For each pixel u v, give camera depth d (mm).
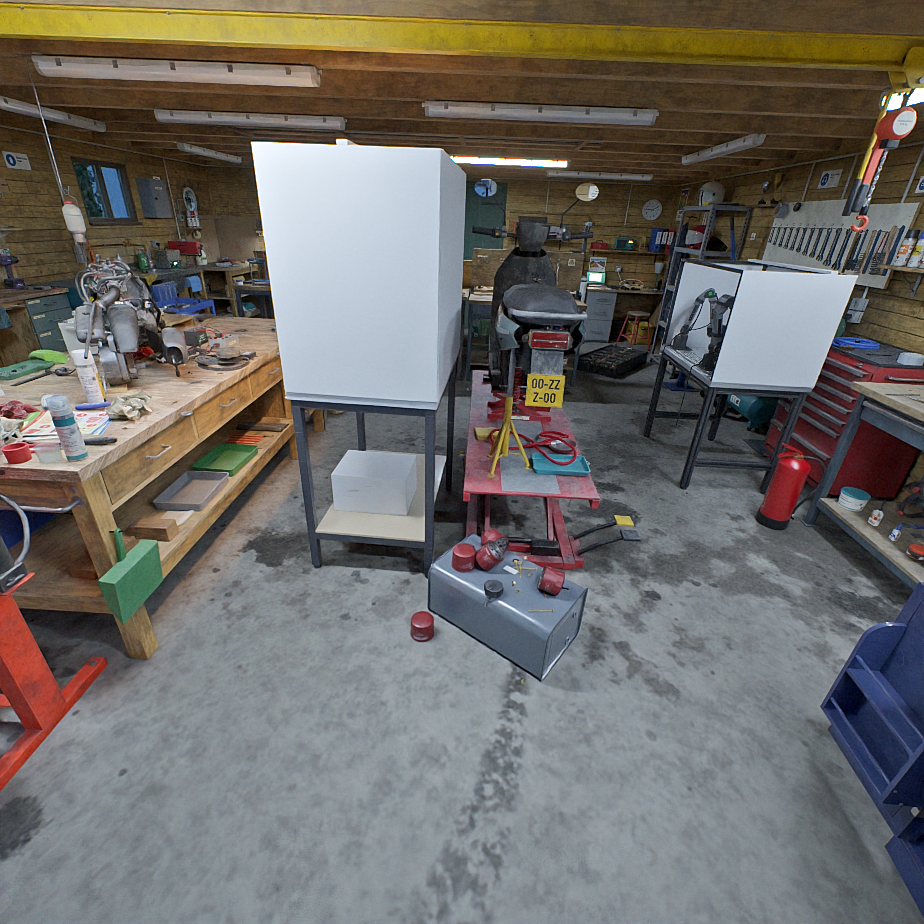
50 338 4010
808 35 1545
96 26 1623
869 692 1318
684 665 1918
